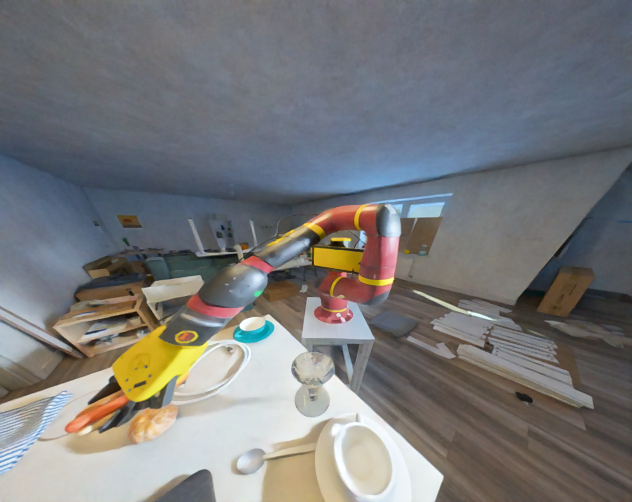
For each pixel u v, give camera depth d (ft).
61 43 1.918
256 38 1.861
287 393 1.215
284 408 1.115
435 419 2.801
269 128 3.579
